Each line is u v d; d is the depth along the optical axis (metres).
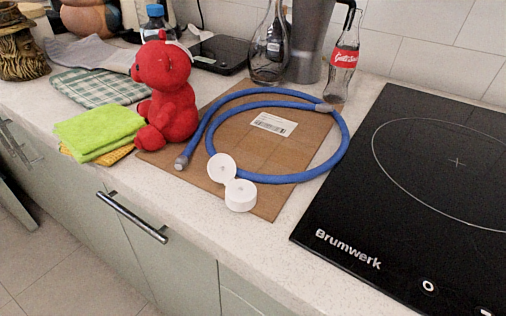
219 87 0.609
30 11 0.621
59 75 0.595
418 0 0.581
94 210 0.734
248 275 0.311
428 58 0.625
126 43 0.797
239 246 0.311
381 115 0.535
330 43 0.727
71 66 0.640
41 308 1.060
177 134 0.417
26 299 1.083
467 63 0.591
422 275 0.287
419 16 0.594
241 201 0.332
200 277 0.536
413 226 0.335
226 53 0.705
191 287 0.608
